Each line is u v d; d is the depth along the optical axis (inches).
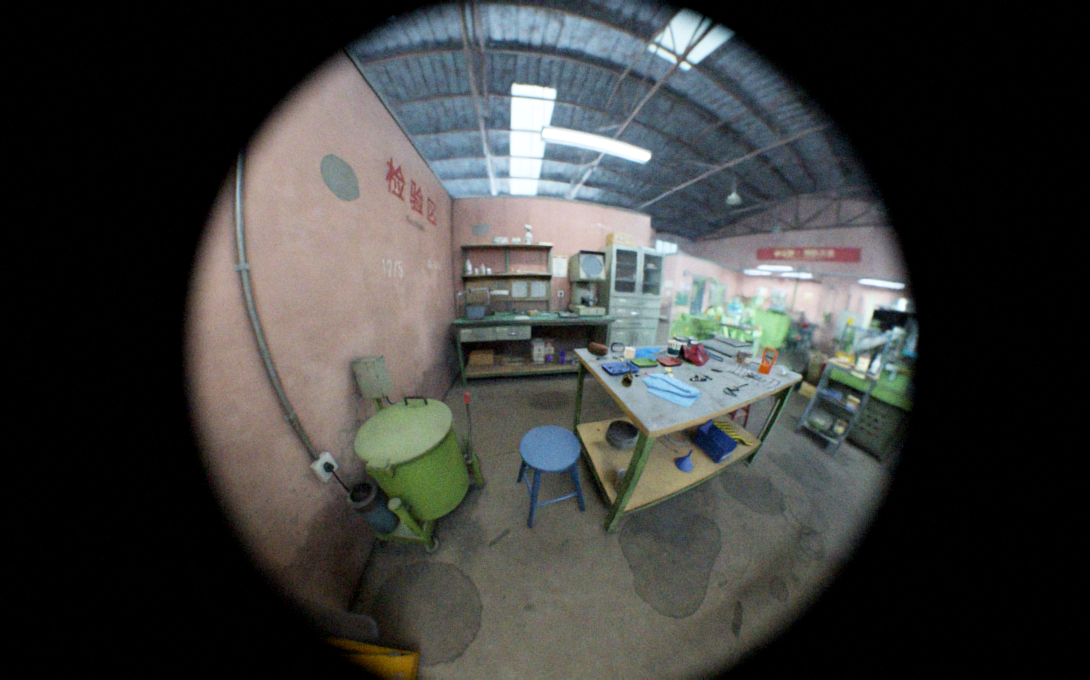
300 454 14.52
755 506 27.44
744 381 28.44
